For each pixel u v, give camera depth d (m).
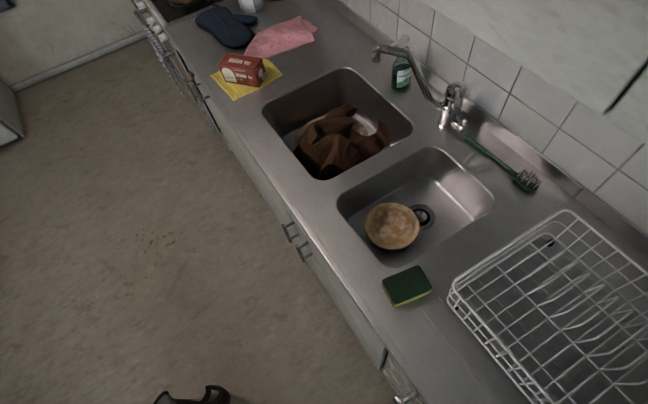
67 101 2.735
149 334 1.763
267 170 1.066
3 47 2.625
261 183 1.565
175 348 1.716
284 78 1.270
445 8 0.499
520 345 0.764
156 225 2.082
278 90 1.242
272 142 1.124
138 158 2.363
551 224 0.894
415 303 0.830
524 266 0.848
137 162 2.346
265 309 1.767
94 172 2.340
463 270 0.857
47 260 2.037
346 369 1.594
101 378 1.681
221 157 2.294
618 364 0.728
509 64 0.881
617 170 0.786
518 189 0.952
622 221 0.836
